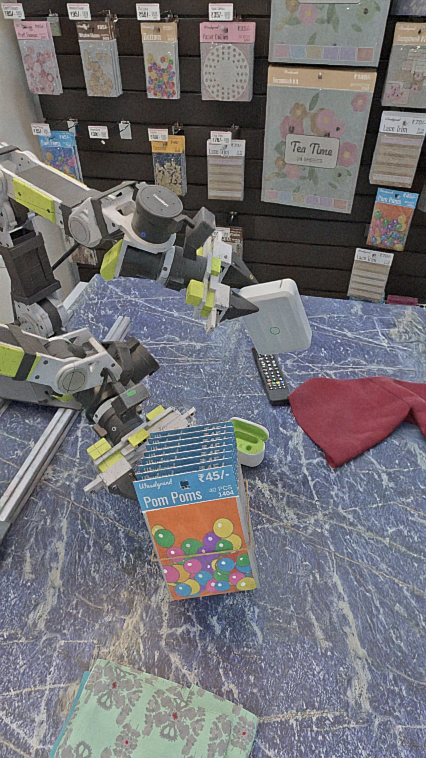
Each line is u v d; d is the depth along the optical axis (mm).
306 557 772
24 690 639
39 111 1747
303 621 698
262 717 612
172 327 1253
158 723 589
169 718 592
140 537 802
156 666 657
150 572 757
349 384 1043
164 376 1108
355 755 582
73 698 631
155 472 578
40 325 941
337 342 1195
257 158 1694
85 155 1801
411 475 889
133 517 831
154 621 701
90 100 1669
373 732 599
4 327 623
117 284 1422
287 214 1788
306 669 652
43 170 751
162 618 704
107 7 1480
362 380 1060
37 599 728
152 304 1337
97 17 1517
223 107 1595
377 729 601
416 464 908
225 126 1647
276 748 588
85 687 618
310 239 1834
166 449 626
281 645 675
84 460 927
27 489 863
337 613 706
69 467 915
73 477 897
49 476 900
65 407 987
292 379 1094
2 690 639
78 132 1747
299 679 643
